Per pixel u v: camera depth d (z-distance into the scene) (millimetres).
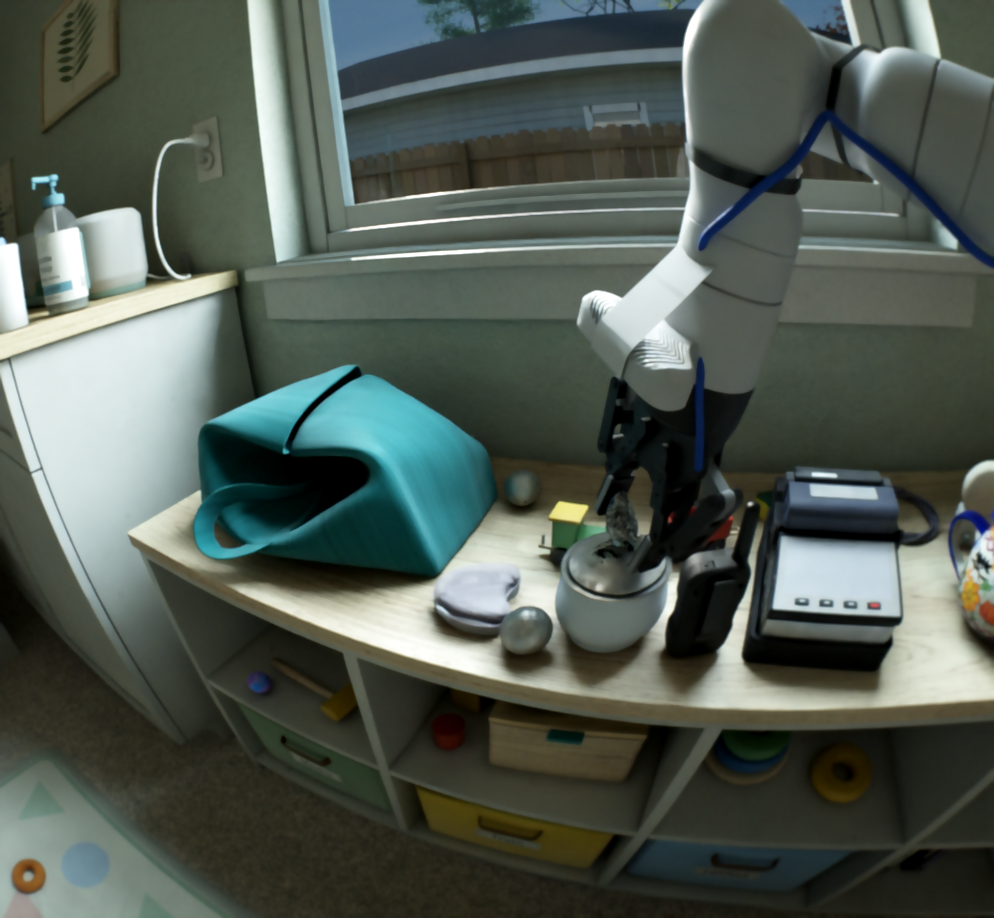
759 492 434
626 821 327
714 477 247
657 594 309
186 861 492
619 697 282
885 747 243
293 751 608
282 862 514
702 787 332
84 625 741
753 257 200
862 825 177
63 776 624
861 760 240
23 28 1212
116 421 688
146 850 495
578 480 607
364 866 508
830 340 442
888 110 113
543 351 654
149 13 868
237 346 896
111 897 377
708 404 237
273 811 631
